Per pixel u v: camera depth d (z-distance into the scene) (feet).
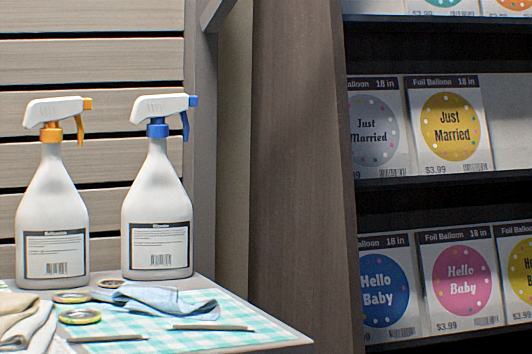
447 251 6.267
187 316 5.158
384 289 6.084
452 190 7.130
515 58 7.190
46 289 5.542
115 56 5.963
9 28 5.705
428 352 7.118
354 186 5.840
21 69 5.763
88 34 5.924
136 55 6.010
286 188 6.188
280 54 6.171
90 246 6.057
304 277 6.057
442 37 6.938
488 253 6.373
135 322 5.061
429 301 6.159
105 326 4.989
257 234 6.533
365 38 6.716
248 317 5.181
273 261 6.370
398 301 6.104
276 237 6.323
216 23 5.912
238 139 6.598
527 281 6.467
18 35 5.770
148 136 5.720
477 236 6.366
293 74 6.052
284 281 6.264
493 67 7.128
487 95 6.474
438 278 6.210
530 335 7.478
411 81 6.242
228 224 6.650
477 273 6.318
